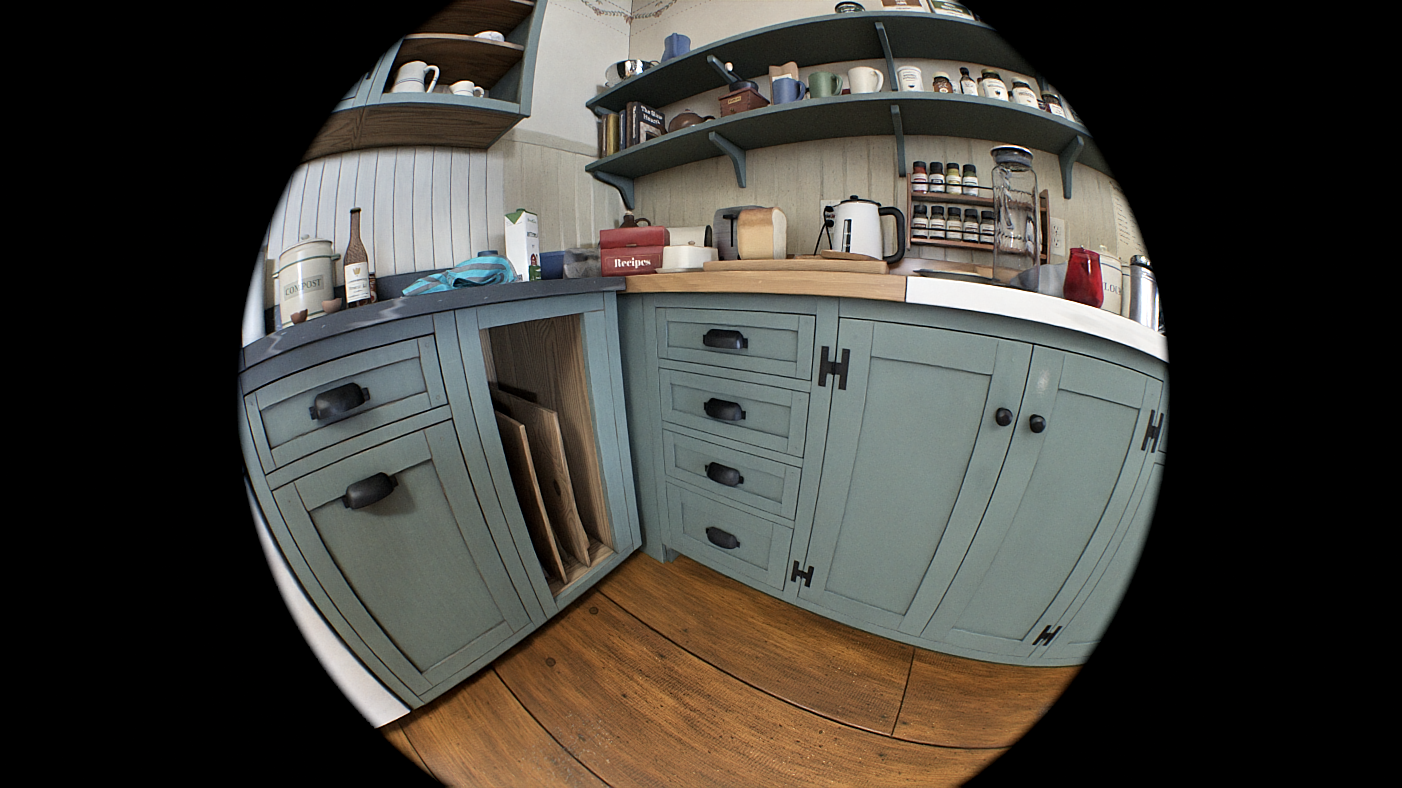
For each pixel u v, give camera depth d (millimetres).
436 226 806
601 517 926
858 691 604
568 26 880
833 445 620
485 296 490
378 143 530
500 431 734
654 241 794
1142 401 248
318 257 419
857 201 781
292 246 338
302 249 366
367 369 368
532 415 787
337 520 331
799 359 612
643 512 1038
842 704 579
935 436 511
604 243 797
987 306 382
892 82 706
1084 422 343
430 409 472
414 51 374
